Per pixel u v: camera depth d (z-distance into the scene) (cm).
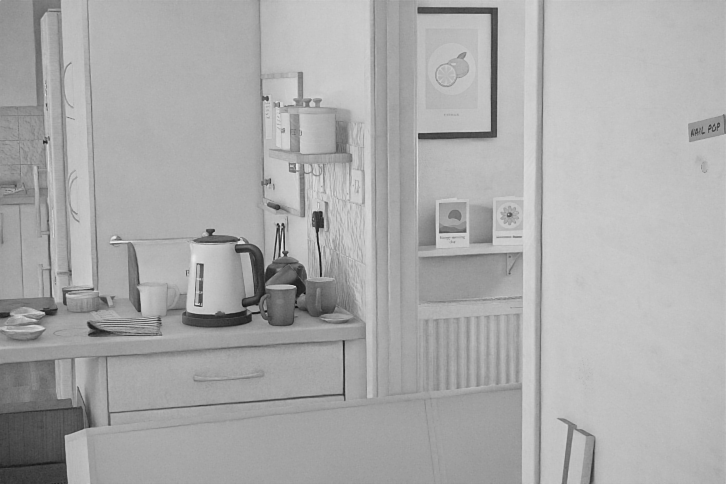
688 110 169.6
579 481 201.0
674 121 173.1
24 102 739.0
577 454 202.4
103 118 421.8
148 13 421.9
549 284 214.6
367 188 312.1
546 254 215.2
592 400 200.9
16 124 769.1
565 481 207.3
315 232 367.6
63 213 544.3
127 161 425.6
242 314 322.3
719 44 161.8
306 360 319.7
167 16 423.8
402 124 309.2
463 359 388.6
